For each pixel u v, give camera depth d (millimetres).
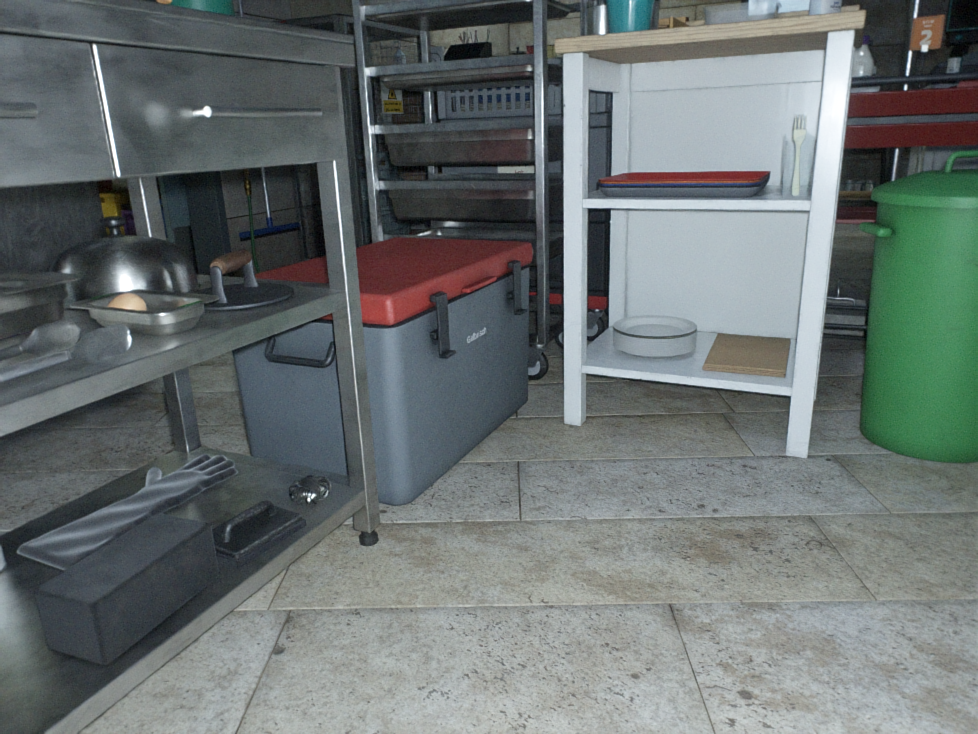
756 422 1827
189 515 1226
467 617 1133
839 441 1703
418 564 1277
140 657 893
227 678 1025
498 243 1878
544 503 1470
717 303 2008
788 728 907
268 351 1450
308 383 1461
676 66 1873
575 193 1671
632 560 1267
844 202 5758
